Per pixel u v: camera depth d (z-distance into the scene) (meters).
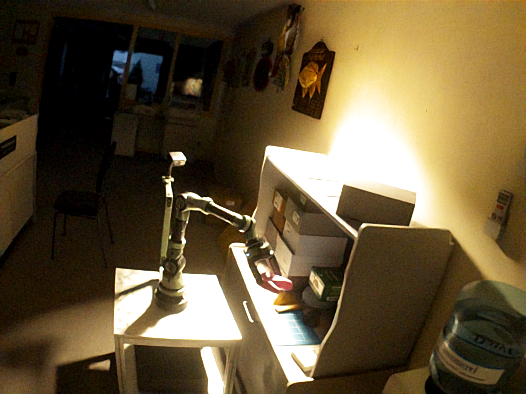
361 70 2.200
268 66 4.141
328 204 1.481
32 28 5.492
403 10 1.840
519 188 1.082
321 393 1.258
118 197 4.327
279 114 3.562
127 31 7.434
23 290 2.023
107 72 12.306
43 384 1.350
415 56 1.713
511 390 0.899
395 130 1.807
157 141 6.950
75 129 7.306
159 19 6.386
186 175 6.017
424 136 1.594
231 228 3.859
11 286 1.993
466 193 1.314
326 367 1.249
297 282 1.902
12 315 1.729
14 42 5.403
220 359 2.117
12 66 5.523
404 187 1.681
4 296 1.854
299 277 1.898
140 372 1.510
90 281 2.488
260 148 4.010
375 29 2.096
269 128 3.803
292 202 1.919
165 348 1.755
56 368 1.514
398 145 1.768
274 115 3.708
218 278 3.143
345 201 1.359
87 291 2.352
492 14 1.247
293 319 1.645
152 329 1.405
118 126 6.026
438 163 1.487
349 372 1.298
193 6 5.162
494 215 1.140
